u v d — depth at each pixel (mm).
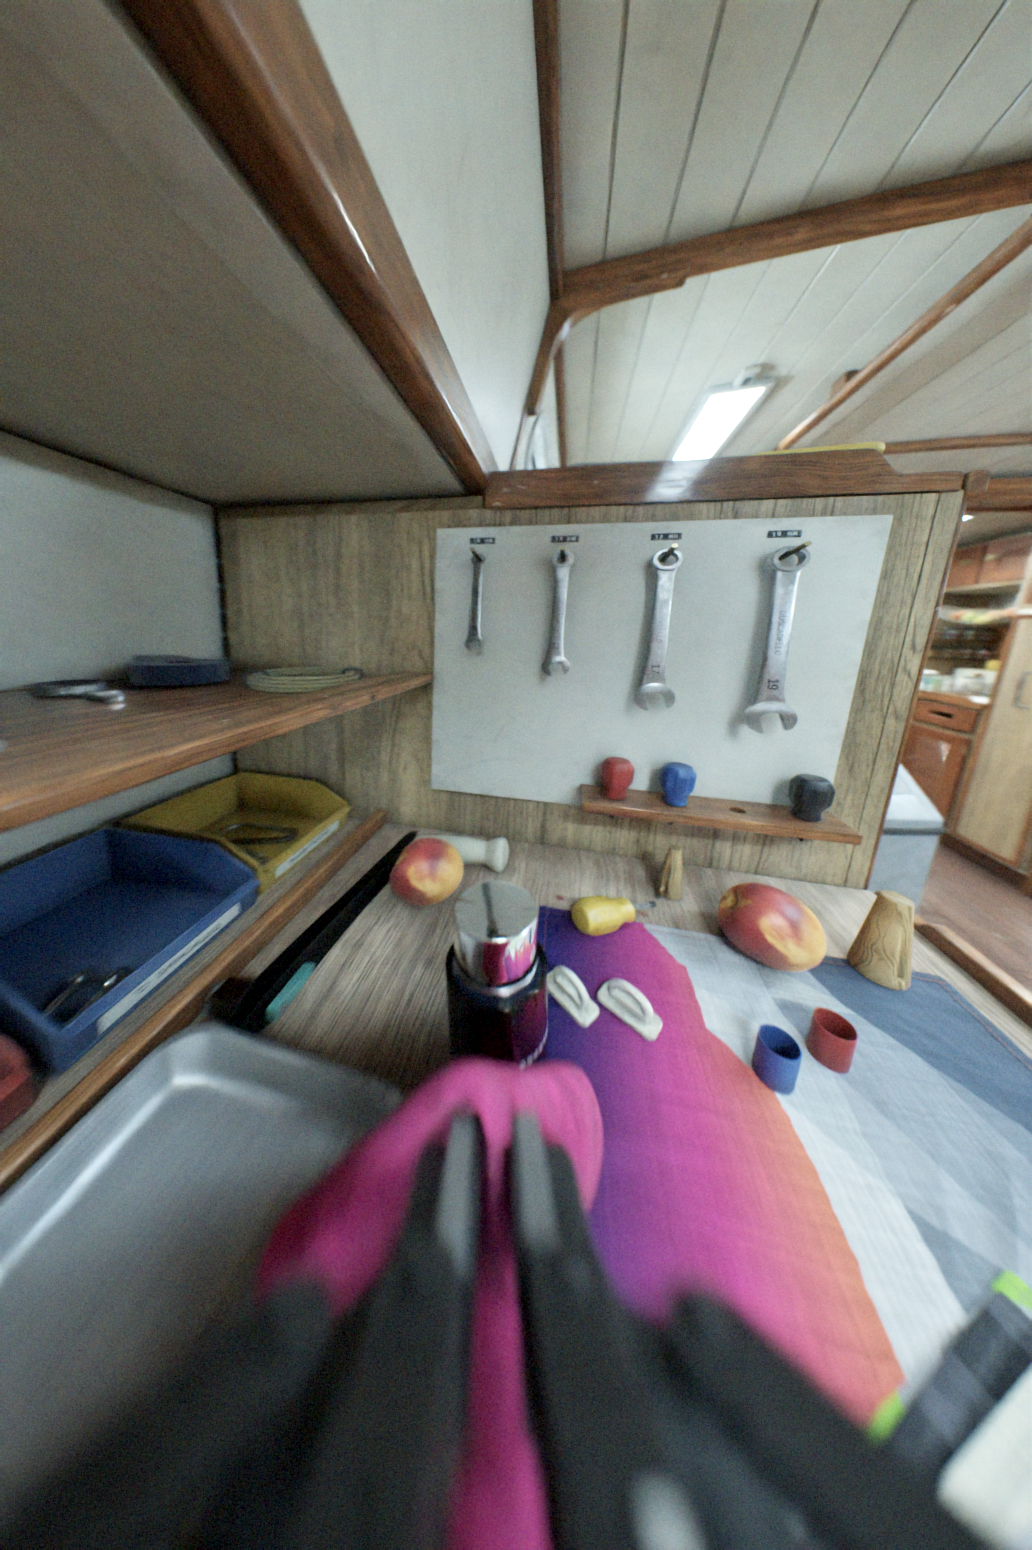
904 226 448
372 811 518
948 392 798
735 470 366
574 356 661
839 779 391
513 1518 64
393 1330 52
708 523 370
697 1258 159
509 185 318
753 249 469
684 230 461
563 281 502
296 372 232
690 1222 169
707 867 435
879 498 346
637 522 384
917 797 964
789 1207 174
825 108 357
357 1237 83
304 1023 250
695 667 394
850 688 368
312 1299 55
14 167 130
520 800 470
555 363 636
